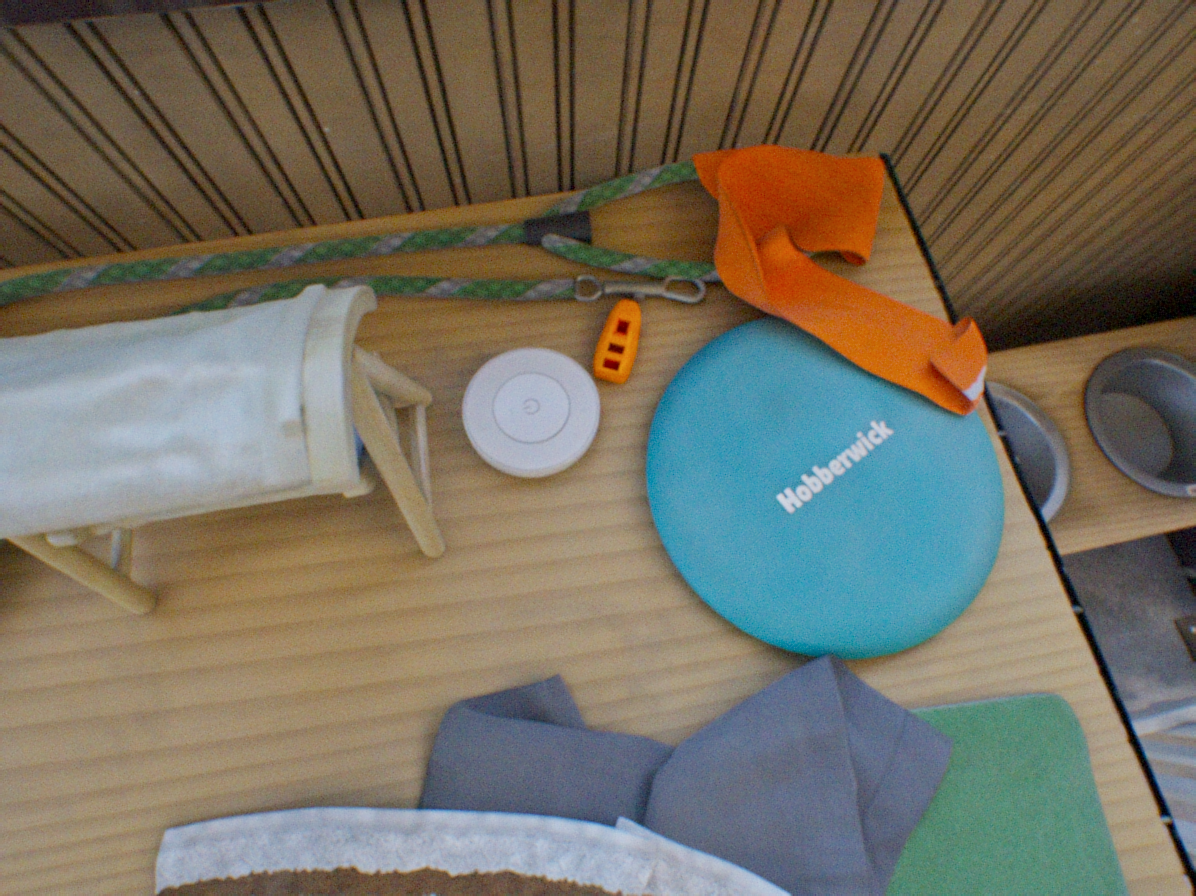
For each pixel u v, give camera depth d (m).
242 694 0.319
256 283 0.391
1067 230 0.746
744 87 0.443
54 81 0.342
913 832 0.307
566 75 0.404
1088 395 0.802
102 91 0.351
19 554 0.334
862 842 0.295
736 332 0.378
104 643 0.323
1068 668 0.345
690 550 0.334
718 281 0.409
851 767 0.302
